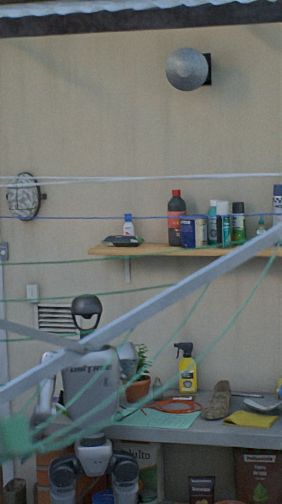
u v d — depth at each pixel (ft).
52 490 12.958
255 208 14.090
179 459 14.920
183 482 14.952
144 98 14.317
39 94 14.748
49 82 14.680
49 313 15.188
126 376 13.283
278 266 14.112
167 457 14.968
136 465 12.879
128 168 14.525
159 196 14.453
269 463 14.099
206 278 6.874
